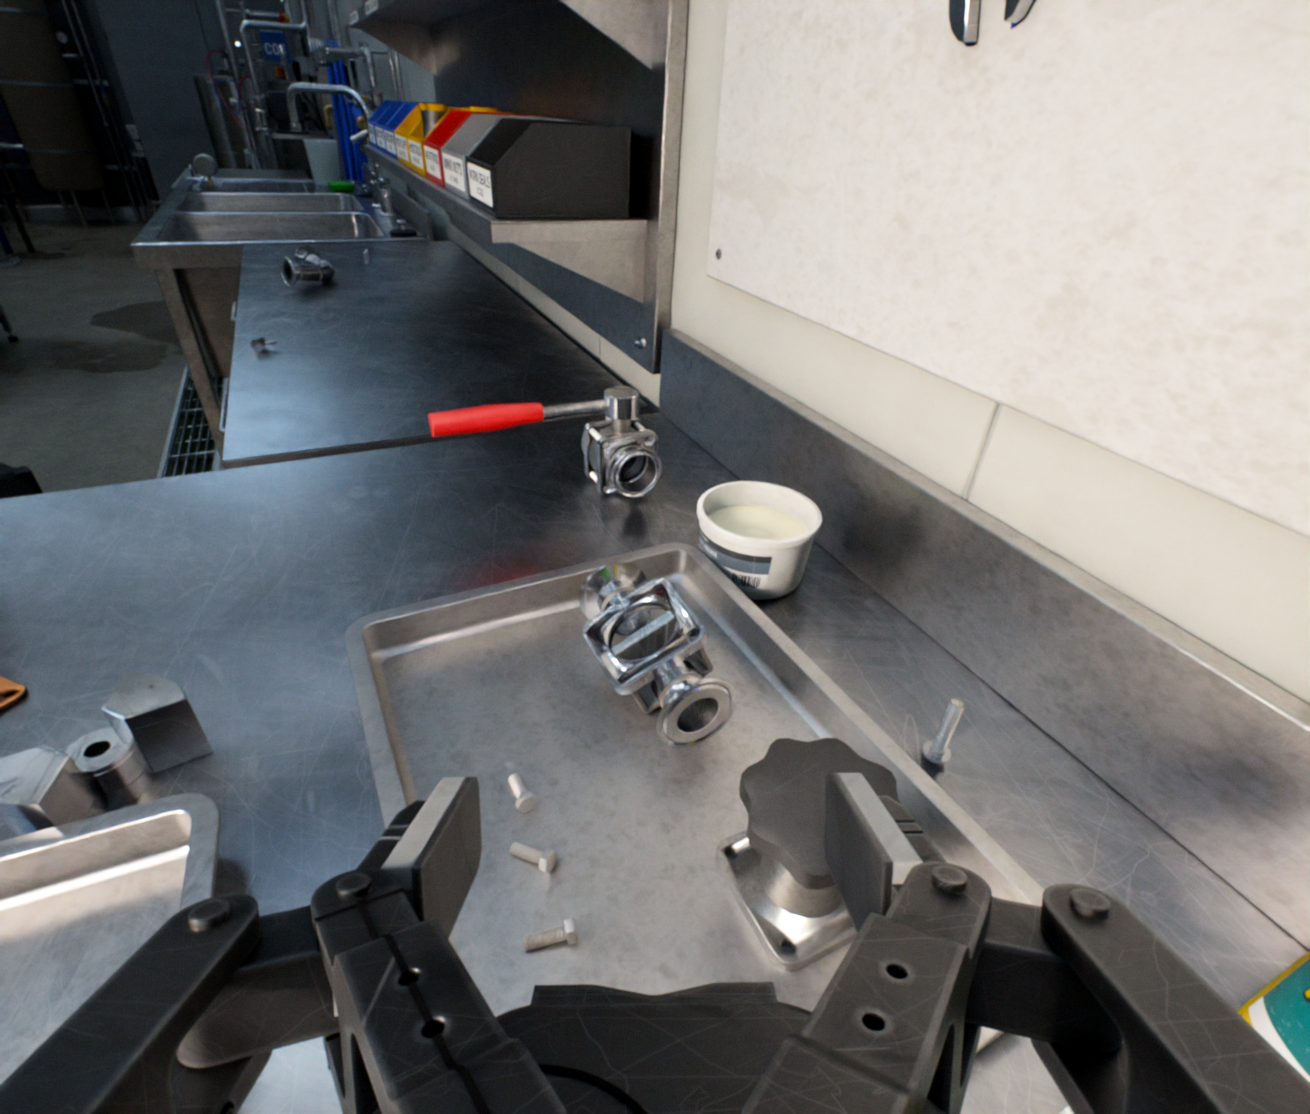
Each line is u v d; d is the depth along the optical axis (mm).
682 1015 81
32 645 440
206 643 450
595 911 310
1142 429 342
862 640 488
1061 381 375
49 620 460
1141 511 363
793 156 531
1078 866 347
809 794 288
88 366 3344
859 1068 65
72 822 305
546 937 293
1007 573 422
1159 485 352
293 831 340
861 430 545
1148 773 367
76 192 6466
